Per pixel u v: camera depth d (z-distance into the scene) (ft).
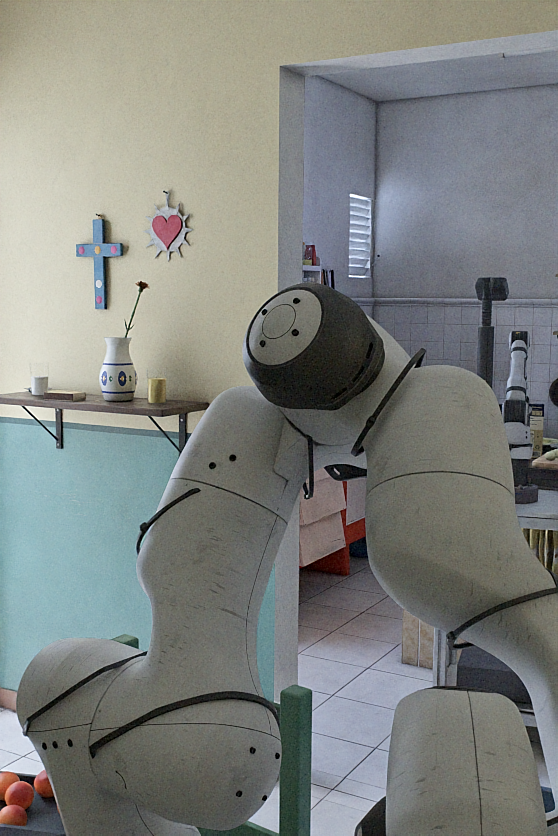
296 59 8.743
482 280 10.341
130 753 2.353
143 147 9.668
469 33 7.949
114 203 9.916
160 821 2.640
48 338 10.541
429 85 18.439
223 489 2.613
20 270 10.644
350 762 10.148
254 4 8.897
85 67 9.926
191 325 9.597
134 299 9.913
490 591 2.129
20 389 10.822
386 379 2.439
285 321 2.439
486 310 10.346
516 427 10.421
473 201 19.200
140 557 2.644
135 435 10.083
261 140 9.002
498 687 10.547
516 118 18.624
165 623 2.469
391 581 2.239
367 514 2.334
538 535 11.624
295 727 4.276
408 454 2.274
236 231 9.234
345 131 18.845
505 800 1.668
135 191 9.771
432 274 19.771
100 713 2.449
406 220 19.931
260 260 9.136
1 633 11.360
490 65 16.849
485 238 19.156
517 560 2.167
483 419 2.326
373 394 2.437
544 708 2.112
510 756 1.740
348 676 12.480
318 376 2.395
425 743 1.766
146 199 9.714
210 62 9.189
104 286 10.036
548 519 9.969
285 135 9.012
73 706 2.513
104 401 9.572
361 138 19.482
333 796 9.445
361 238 20.001
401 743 1.815
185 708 2.336
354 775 9.868
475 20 7.914
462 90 18.846
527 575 2.158
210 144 9.280
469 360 19.542
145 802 2.363
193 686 2.370
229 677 2.411
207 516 2.580
